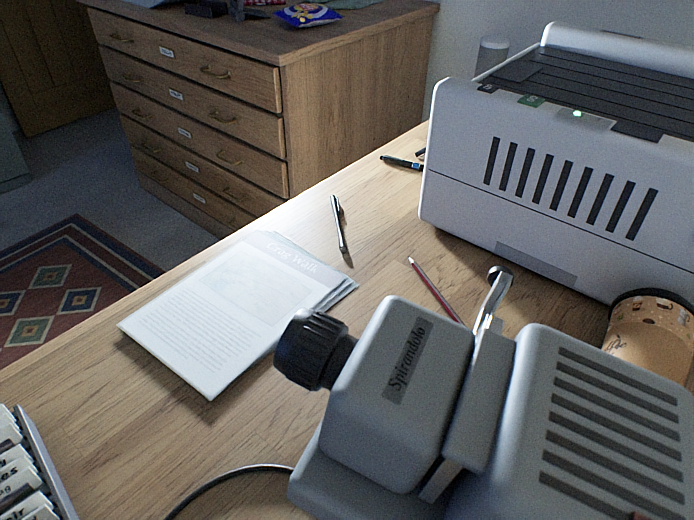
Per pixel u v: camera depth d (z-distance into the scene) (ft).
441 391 0.946
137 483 1.270
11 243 5.999
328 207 2.270
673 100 1.902
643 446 0.866
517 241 1.858
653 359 1.315
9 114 8.263
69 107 8.525
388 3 4.868
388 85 4.914
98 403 1.456
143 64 5.112
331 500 1.017
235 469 1.288
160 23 4.431
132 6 4.770
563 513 0.759
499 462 0.817
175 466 1.307
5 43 7.359
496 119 1.661
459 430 0.877
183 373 1.524
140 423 1.406
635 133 1.429
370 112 4.878
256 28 4.144
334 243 2.061
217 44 4.016
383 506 1.022
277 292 1.807
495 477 0.798
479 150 1.766
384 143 5.340
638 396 0.946
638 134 1.424
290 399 1.472
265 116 4.129
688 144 1.381
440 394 0.941
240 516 1.209
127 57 5.288
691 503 0.800
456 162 1.860
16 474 1.109
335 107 4.420
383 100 4.962
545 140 1.584
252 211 5.091
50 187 7.014
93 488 1.258
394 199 2.325
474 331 1.348
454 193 1.941
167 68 4.816
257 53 3.735
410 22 4.733
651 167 1.412
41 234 6.123
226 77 4.226
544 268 1.836
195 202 5.930
